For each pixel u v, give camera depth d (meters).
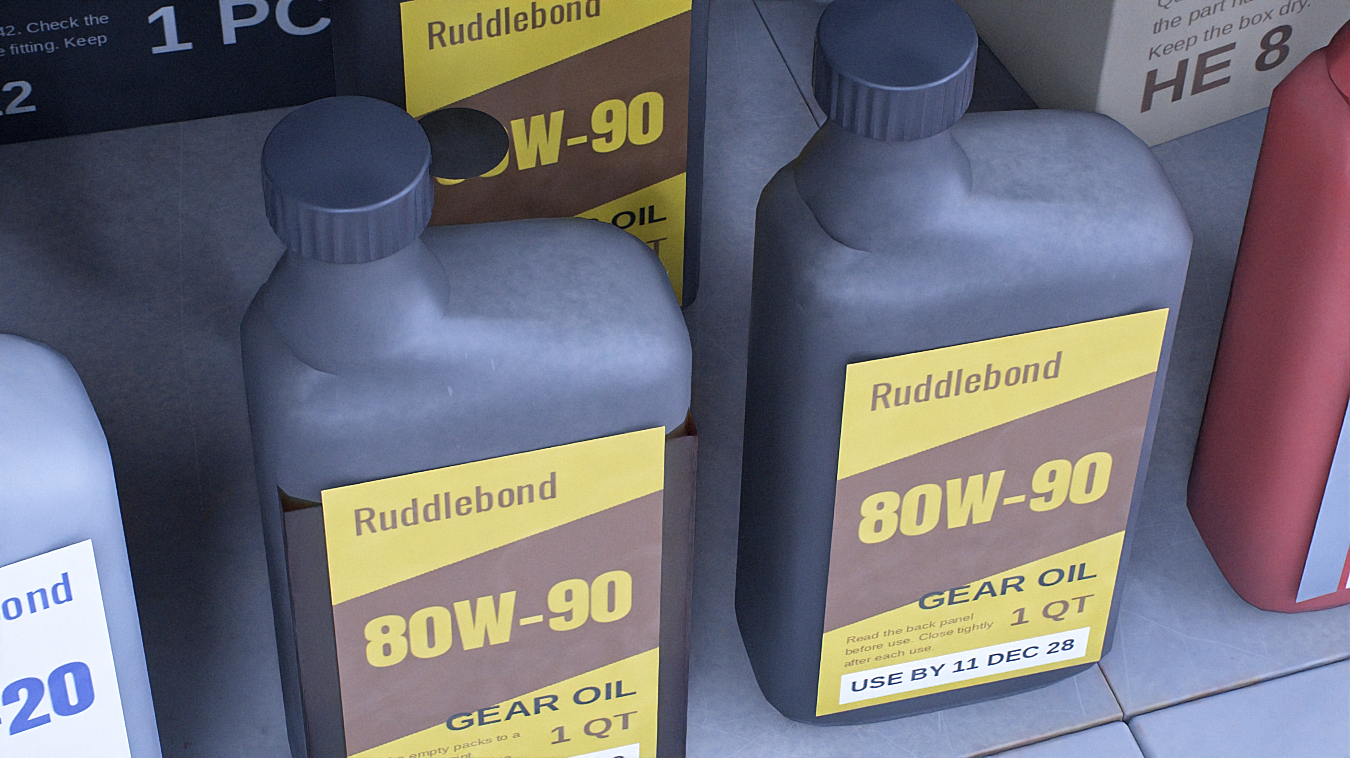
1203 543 0.942
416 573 0.772
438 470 0.746
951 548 0.835
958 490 0.818
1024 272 0.767
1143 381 0.804
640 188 0.935
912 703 0.885
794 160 0.789
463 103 0.888
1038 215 0.767
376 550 0.762
